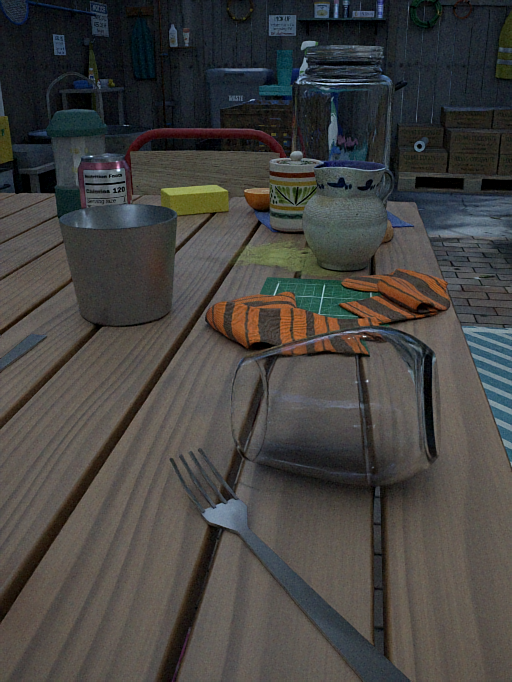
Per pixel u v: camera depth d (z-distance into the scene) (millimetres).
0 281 728
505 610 283
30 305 655
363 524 339
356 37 5930
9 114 4329
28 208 1109
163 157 1443
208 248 853
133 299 585
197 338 572
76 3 5141
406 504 354
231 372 509
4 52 4205
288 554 318
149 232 564
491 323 2600
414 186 5334
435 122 6117
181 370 512
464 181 5258
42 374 508
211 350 548
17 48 4364
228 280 726
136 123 6560
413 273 705
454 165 5321
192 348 552
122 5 6126
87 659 260
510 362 2244
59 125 955
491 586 296
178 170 1454
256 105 2511
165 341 566
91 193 790
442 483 372
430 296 661
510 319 2641
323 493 364
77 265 579
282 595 293
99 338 573
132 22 6175
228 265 789
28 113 4583
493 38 5751
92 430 428
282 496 362
